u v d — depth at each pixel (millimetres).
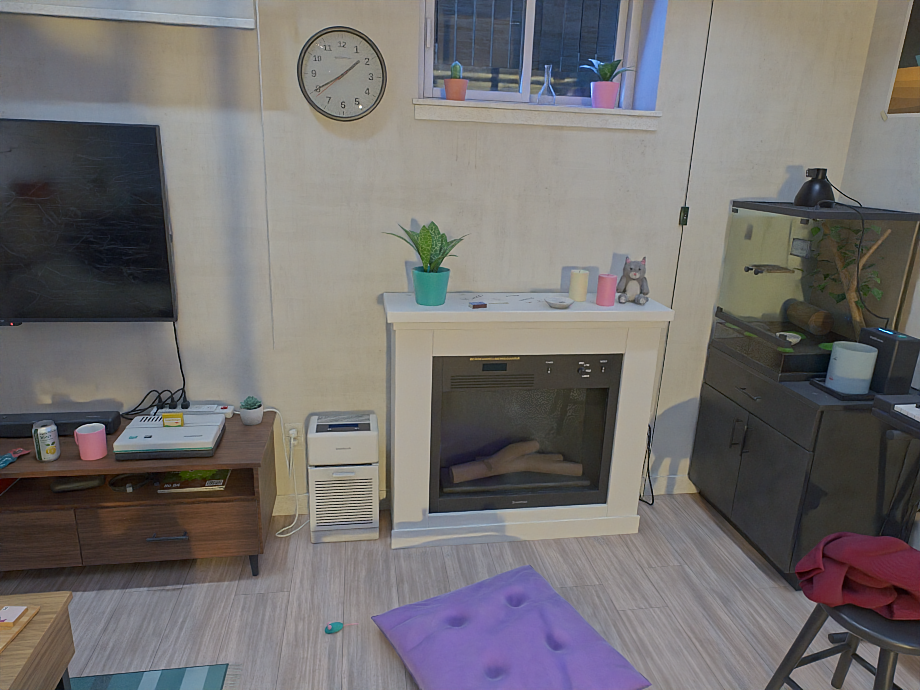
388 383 2521
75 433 2053
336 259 2348
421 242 2183
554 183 2399
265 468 2259
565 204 2429
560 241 2468
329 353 2447
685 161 2457
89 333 2281
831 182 2582
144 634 1942
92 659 1841
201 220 2233
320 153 2233
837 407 2054
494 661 1742
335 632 1980
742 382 2453
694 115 2411
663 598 2192
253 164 2208
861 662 1730
